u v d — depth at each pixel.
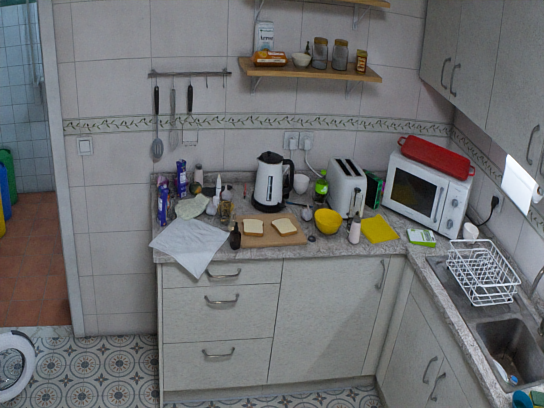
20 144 4.389
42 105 4.220
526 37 1.405
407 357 2.241
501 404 1.439
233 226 2.209
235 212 2.186
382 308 2.394
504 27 1.539
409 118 2.485
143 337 3.148
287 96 2.433
